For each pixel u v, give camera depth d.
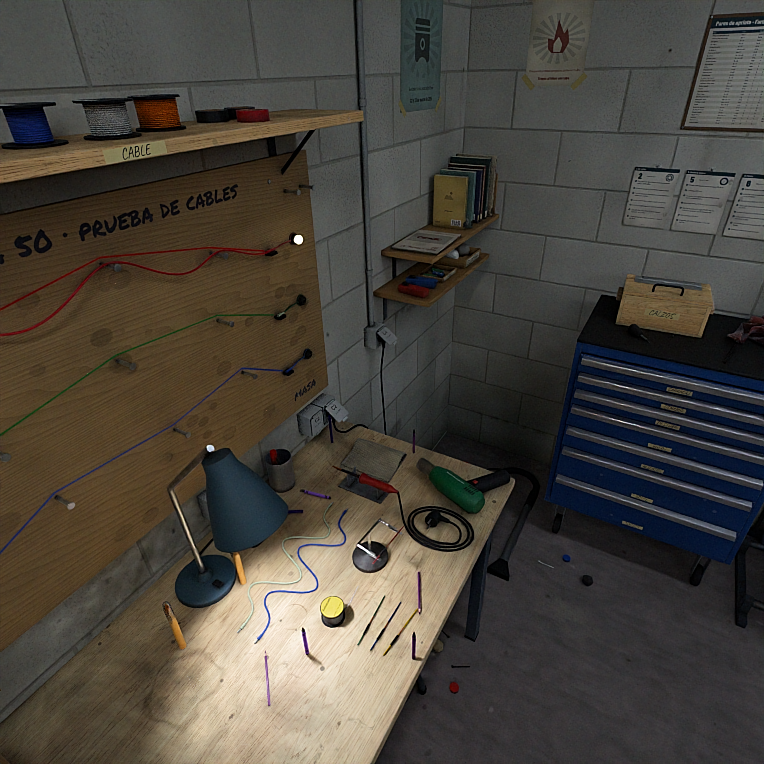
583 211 2.011
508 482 1.461
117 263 0.878
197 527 1.295
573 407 1.864
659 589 2.043
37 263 0.788
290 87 1.190
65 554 0.959
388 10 1.443
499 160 2.079
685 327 1.757
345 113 1.080
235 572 1.220
